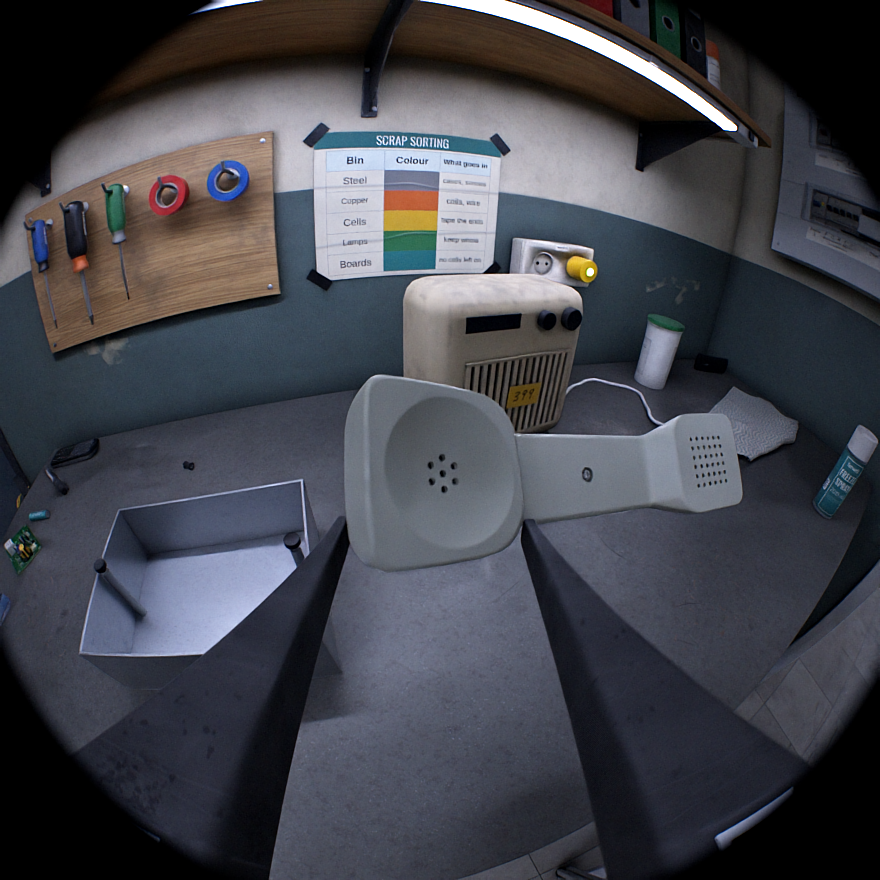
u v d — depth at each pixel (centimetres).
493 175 49.7
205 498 30.6
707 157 55.5
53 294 31.2
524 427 47.8
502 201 53.1
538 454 15.2
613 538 38.6
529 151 48.5
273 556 34.1
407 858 12.9
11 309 27.6
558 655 7.7
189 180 33.7
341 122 37.8
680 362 89.0
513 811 16.2
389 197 47.4
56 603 22.2
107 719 15.4
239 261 44.0
